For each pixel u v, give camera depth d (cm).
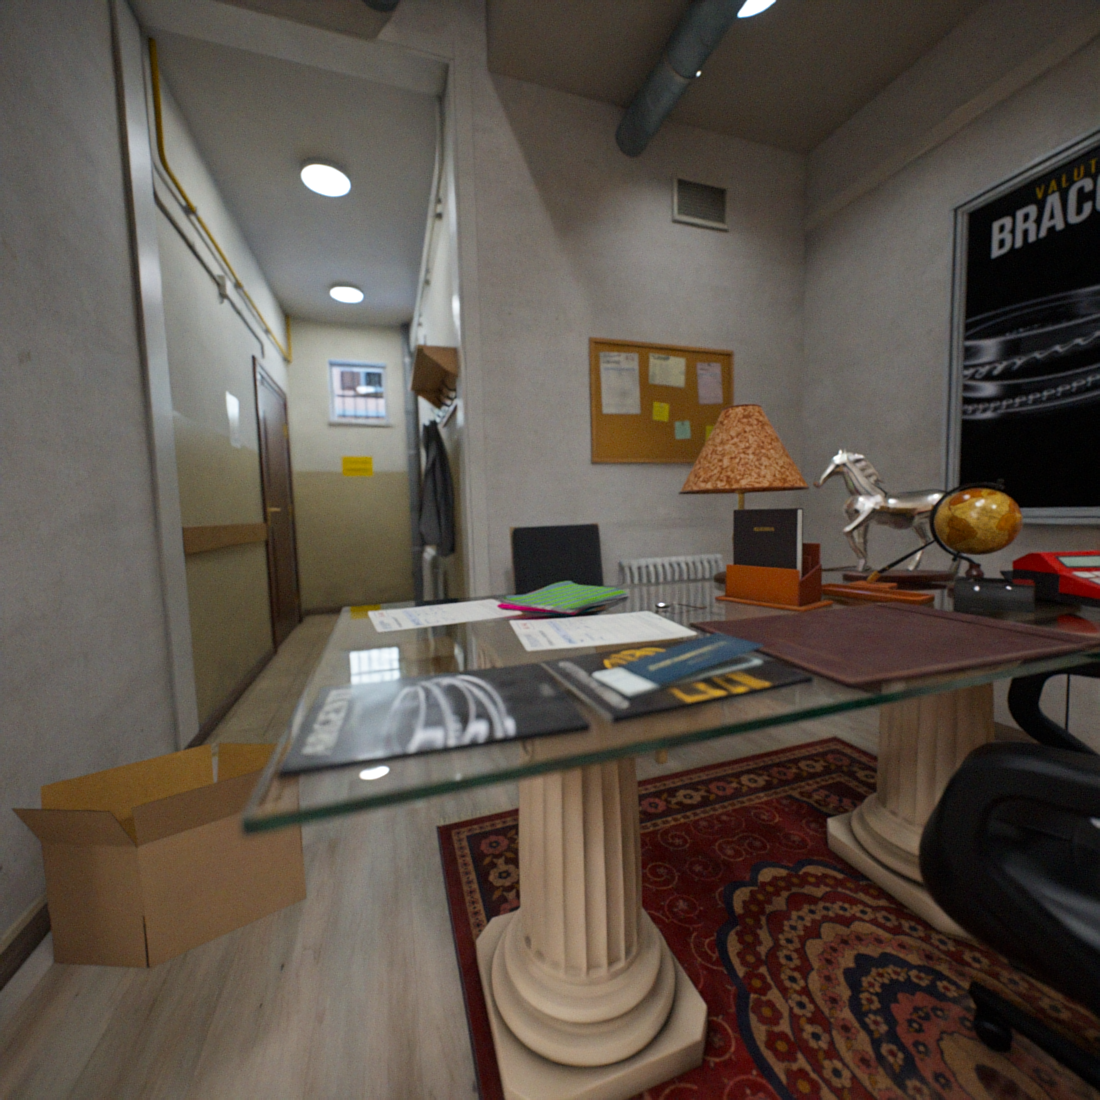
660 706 52.1
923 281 216.8
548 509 236.3
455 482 269.0
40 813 101.6
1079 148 164.9
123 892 106.3
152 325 185.8
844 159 249.8
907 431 226.6
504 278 222.4
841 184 252.1
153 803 102.9
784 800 160.8
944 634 78.0
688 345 255.3
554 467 235.9
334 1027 93.6
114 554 155.7
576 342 235.4
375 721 50.2
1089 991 48.8
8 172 118.6
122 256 170.4
